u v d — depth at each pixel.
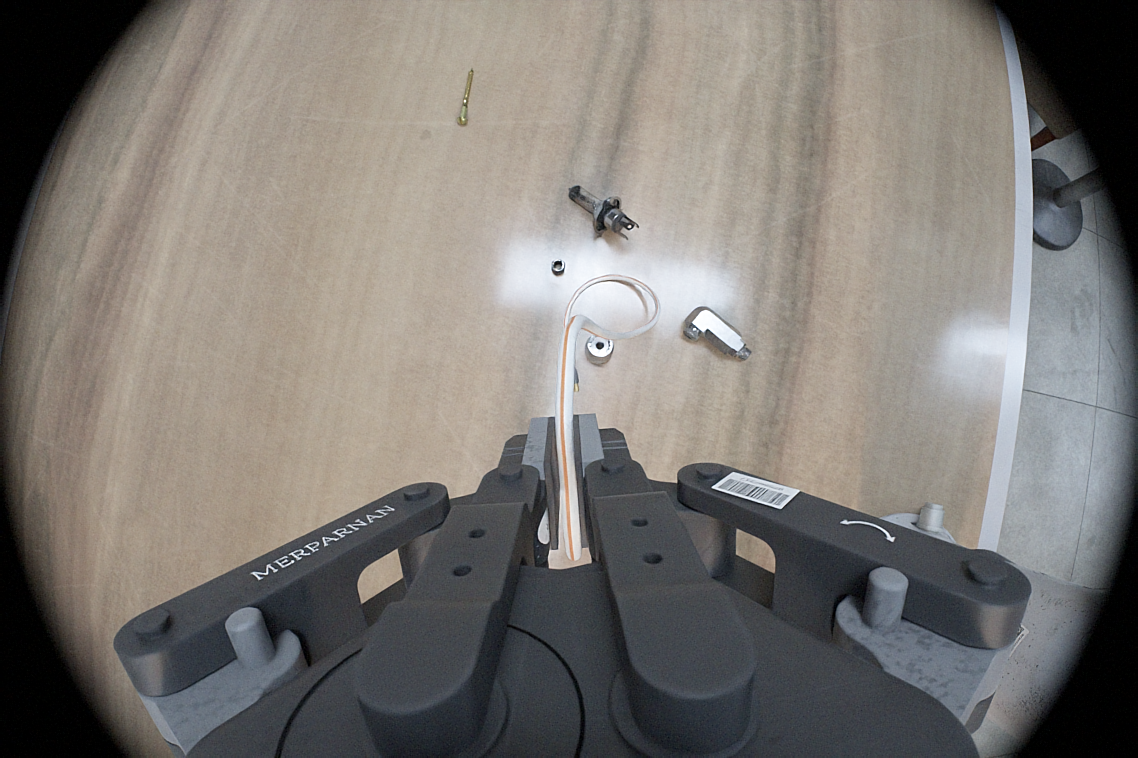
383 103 0.554
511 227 0.544
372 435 0.536
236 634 0.062
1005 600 0.054
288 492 0.535
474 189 0.546
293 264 0.547
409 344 0.540
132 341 0.547
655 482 0.106
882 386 0.528
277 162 0.553
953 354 0.528
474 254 0.543
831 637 0.074
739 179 0.541
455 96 0.552
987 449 0.522
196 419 0.541
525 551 0.079
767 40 0.549
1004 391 0.528
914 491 0.522
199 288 0.548
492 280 0.541
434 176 0.548
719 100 0.546
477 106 0.551
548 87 0.550
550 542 0.116
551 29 0.554
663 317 0.536
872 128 0.541
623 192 0.543
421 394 0.537
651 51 0.550
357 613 0.082
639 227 0.541
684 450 0.529
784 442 0.527
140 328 0.548
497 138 0.549
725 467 0.099
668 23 0.552
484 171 0.547
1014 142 0.538
